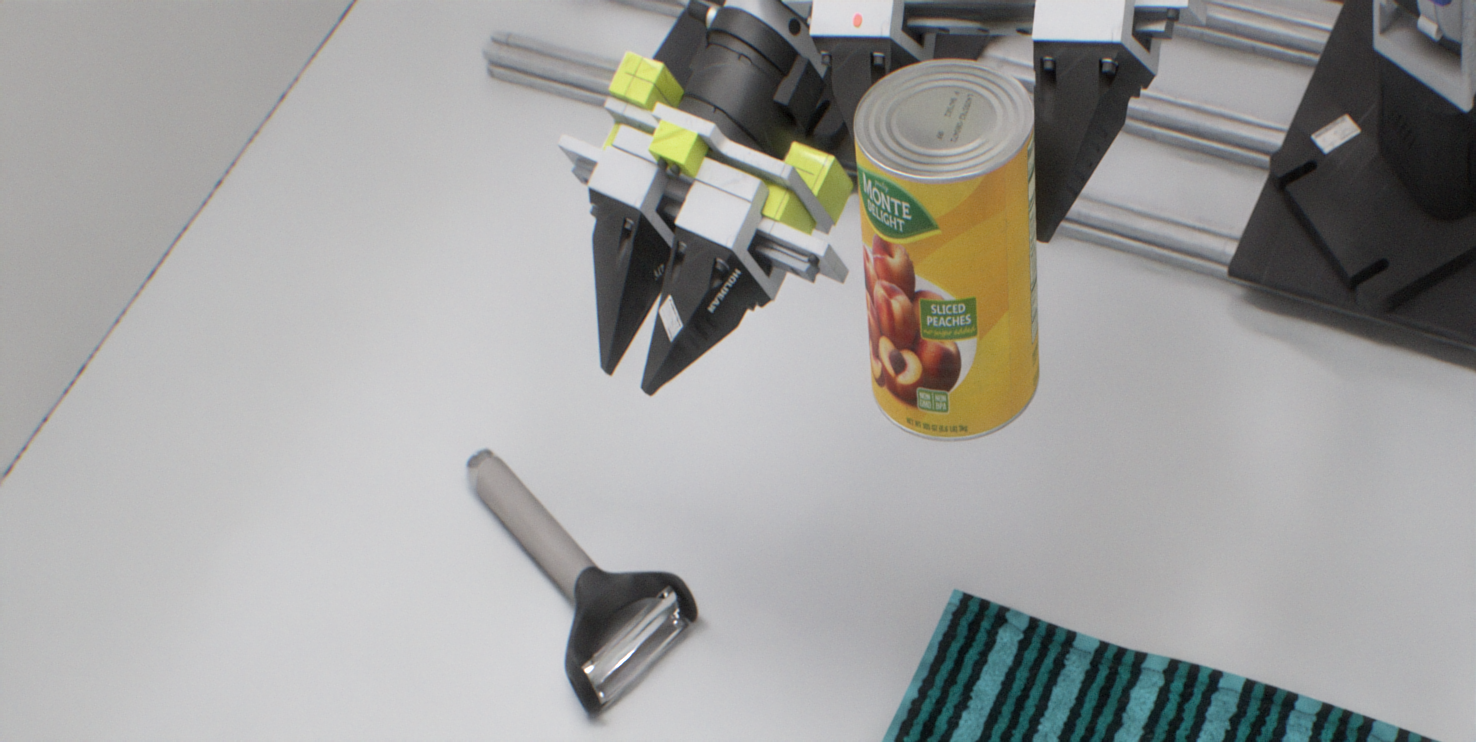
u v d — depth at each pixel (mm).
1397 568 1280
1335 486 1318
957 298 928
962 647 1287
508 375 1463
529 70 1606
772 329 1451
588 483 1402
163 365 1517
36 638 1399
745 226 1088
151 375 1513
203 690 1356
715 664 1311
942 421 960
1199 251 1413
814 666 1300
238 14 1596
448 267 1528
